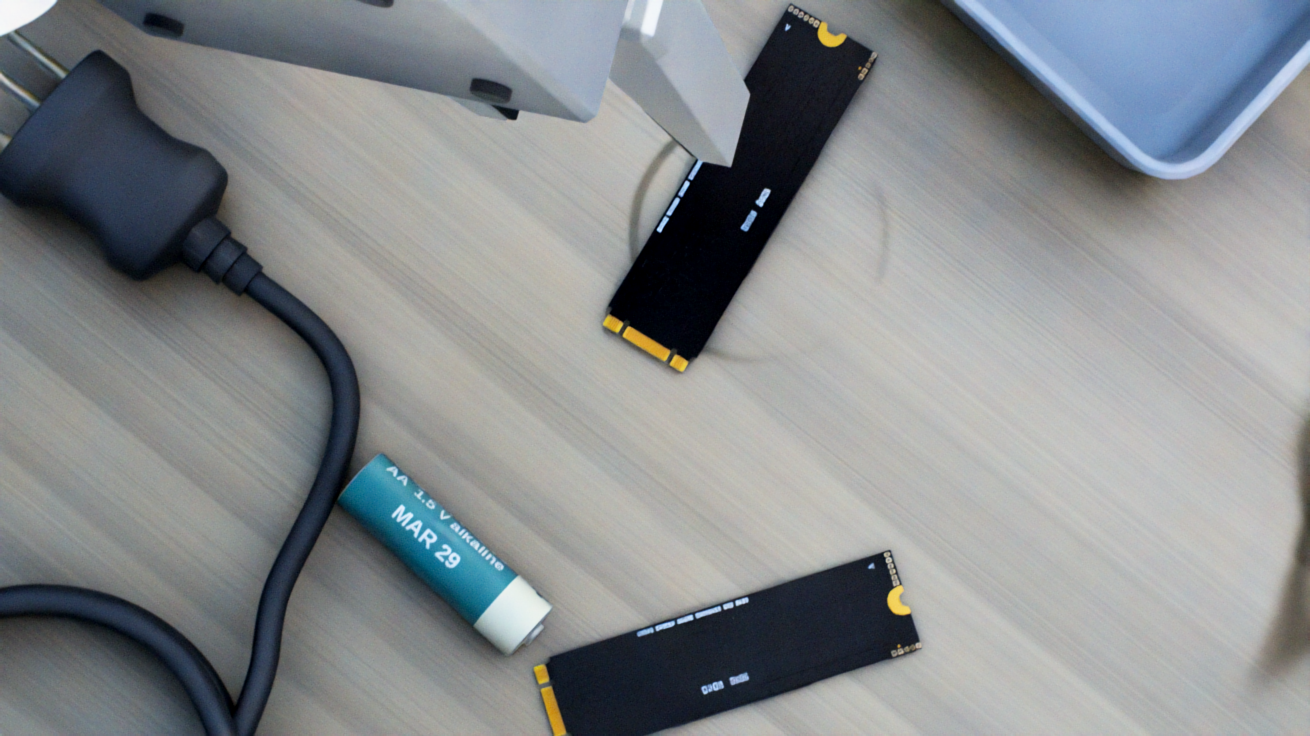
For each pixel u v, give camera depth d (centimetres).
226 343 61.5
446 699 61.0
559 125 61.5
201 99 61.8
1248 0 60.9
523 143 61.5
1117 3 61.0
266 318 61.5
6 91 60.1
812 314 61.2
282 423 61.4
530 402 61.3
